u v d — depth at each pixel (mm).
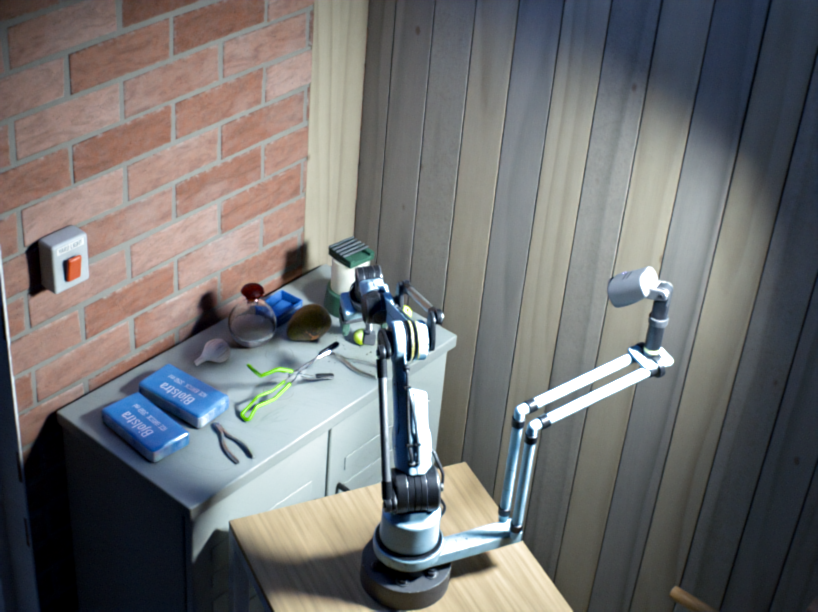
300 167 2960
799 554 2712
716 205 2525
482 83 2784
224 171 2774
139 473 2533
